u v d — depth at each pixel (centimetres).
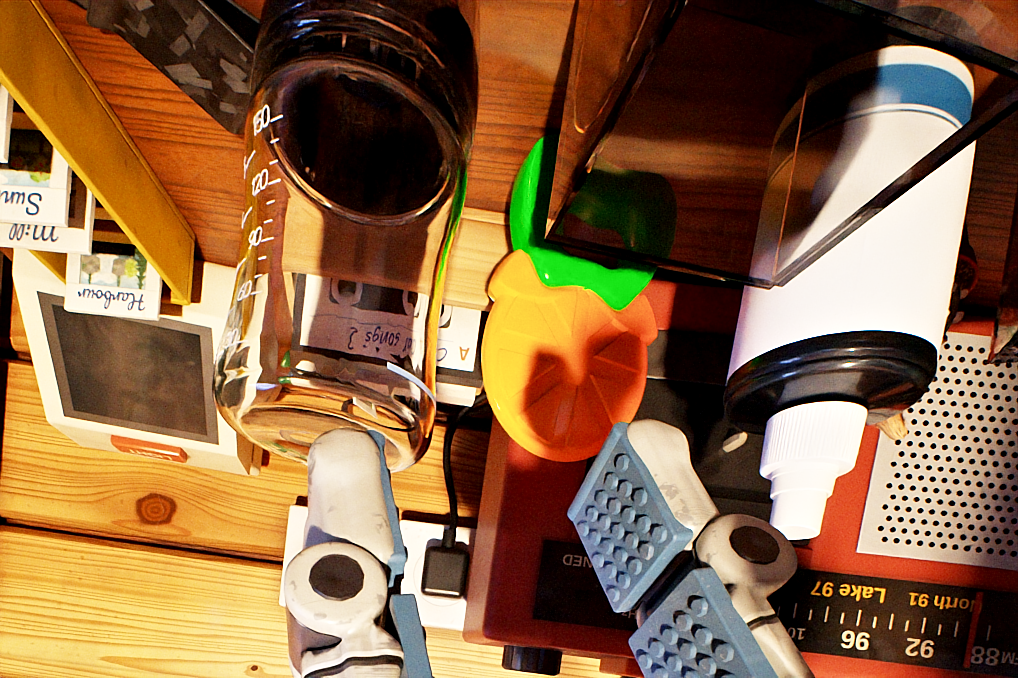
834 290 19.4
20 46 21.7
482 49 21.8
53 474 53.1
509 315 24.5
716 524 10.0
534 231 24.3
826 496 21.6
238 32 22.2
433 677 8.2
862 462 31.5
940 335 19.7
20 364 52.8
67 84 24.0
